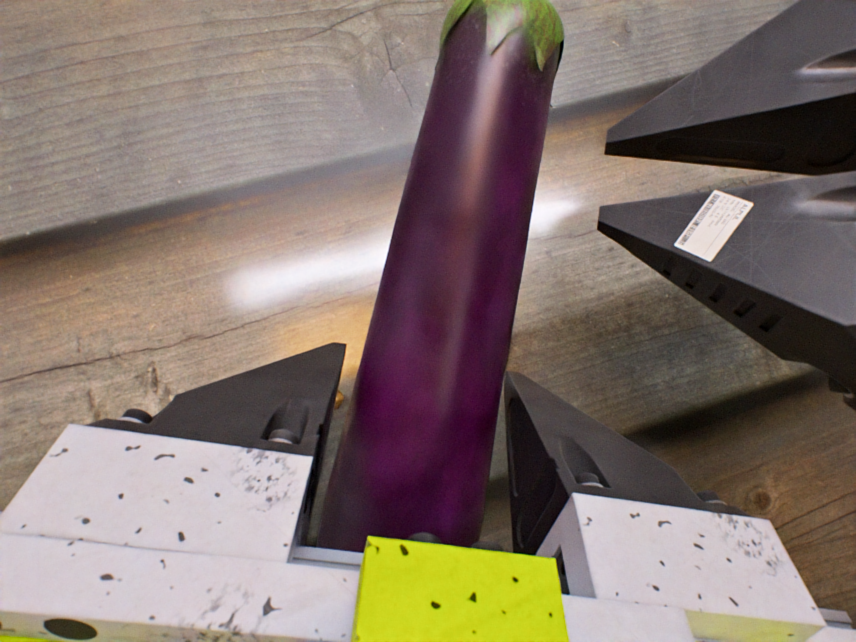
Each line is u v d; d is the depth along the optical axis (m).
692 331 0.268
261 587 0.077
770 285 0.105
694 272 0.120
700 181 0.281
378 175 0.262
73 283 0.240
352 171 0.261
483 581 0.074
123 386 0.236
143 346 0.239
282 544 0.084
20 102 0.249
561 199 0.271
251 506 0.088
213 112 0.258
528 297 0.262
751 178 0.284
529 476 0.130
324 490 0.239
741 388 0.267
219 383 0.121
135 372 0.237
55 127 0.249
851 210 0.104
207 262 0.247
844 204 0.105
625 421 0.258
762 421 0.265
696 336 0.268
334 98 0.266
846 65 0.113
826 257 0.101
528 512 0.128
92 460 0.088
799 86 0.115
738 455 0.261
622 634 0.083
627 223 0.126
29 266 0.239
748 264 0.108
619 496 0.108
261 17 0.268
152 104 0.255
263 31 0.267
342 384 0.246
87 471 0.087
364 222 0.258
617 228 0.127
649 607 0.087
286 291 0.249
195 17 0.264
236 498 0.088
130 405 0.235
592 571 0.091
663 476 0.120
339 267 0.254
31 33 0.254
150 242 0.246
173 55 0.260
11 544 0.075
